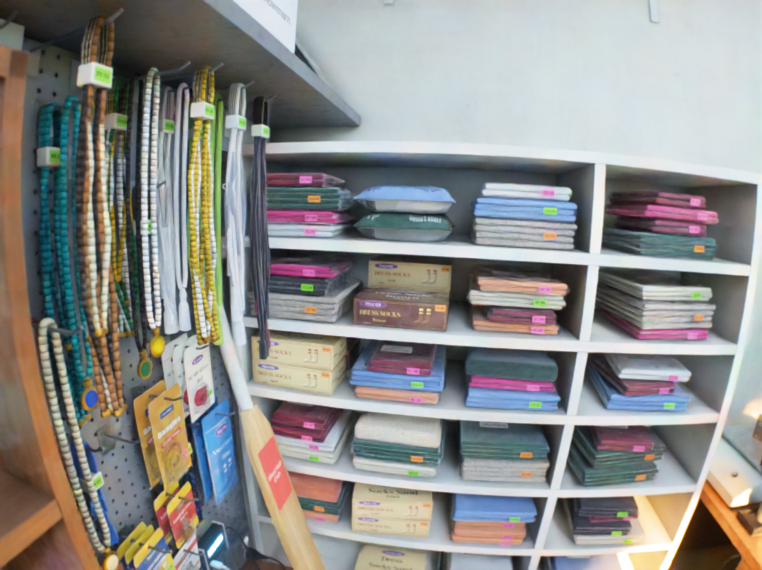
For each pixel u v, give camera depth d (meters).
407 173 1.101
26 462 0.255
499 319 0.821
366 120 1.104
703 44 0.900
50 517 0.245
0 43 0.295
